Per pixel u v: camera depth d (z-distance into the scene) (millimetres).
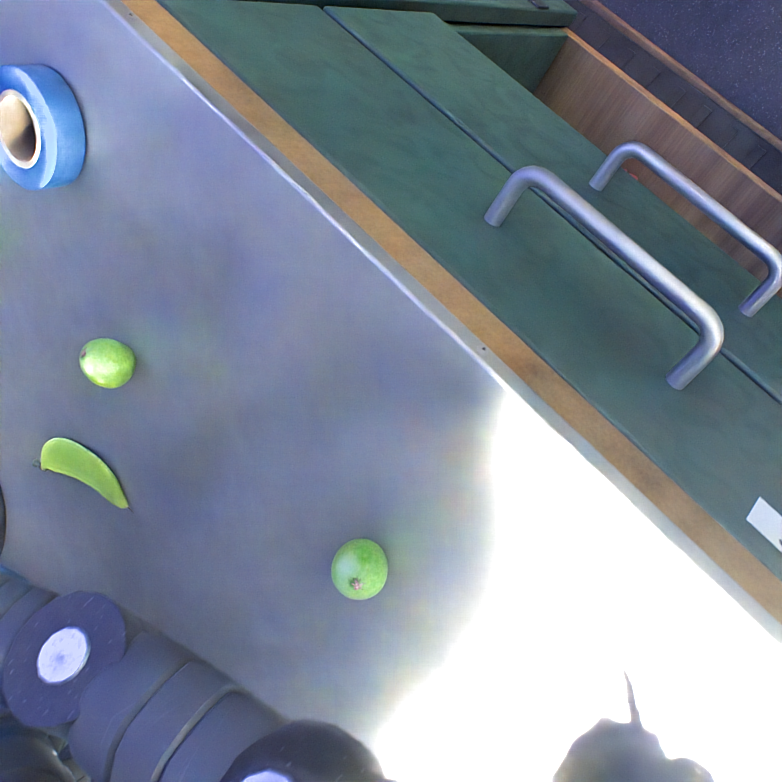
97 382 429
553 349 345
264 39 428
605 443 311
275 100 386
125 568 528
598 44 990
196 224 379
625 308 405
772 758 289
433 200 390
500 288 361
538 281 382
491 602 345
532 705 351
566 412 313
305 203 335
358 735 434
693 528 299
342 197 348
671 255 483
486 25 707
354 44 482
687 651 296
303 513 401
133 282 423
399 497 358
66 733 135
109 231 421
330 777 116
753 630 277
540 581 326
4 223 480
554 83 848
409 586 373
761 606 285
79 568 568
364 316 336
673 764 316
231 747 122
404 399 338
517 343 331
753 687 284
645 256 361
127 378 434
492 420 314
